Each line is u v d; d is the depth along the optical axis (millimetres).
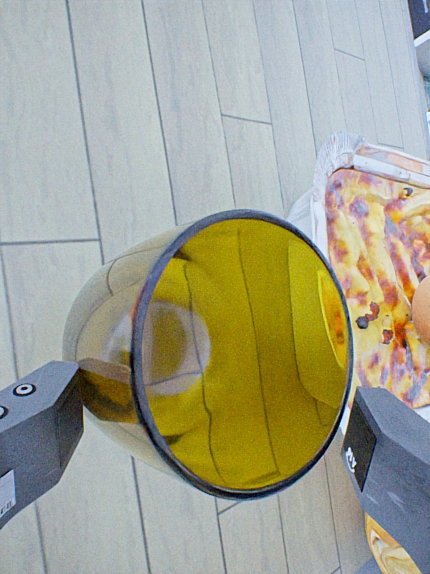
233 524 190
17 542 138
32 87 157
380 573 252
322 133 264
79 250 161
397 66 335
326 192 204
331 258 201
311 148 255
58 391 98
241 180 217
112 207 172
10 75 153
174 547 171
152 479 169
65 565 146
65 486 149
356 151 211
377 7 326
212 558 182
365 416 104
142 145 183
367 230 223
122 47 183
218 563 183
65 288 156
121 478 161
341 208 212
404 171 243
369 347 209
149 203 182
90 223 165
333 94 276
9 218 147
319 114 264
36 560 140
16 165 151
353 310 204
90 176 167
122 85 181
